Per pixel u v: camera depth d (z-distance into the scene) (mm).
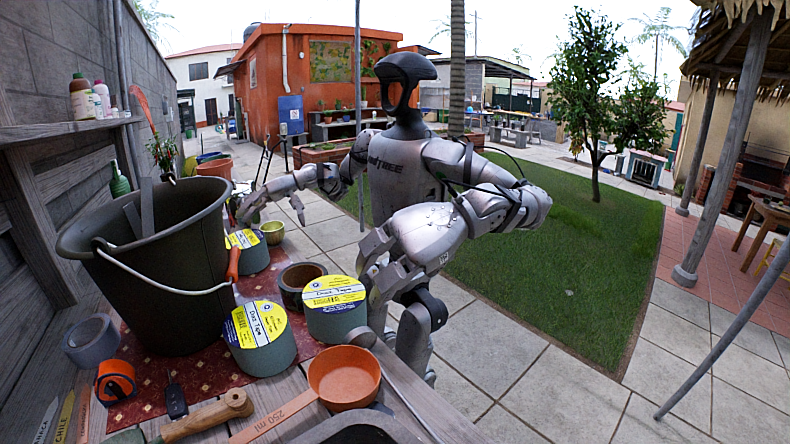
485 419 1034
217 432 268
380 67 564
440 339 1505
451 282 1984
